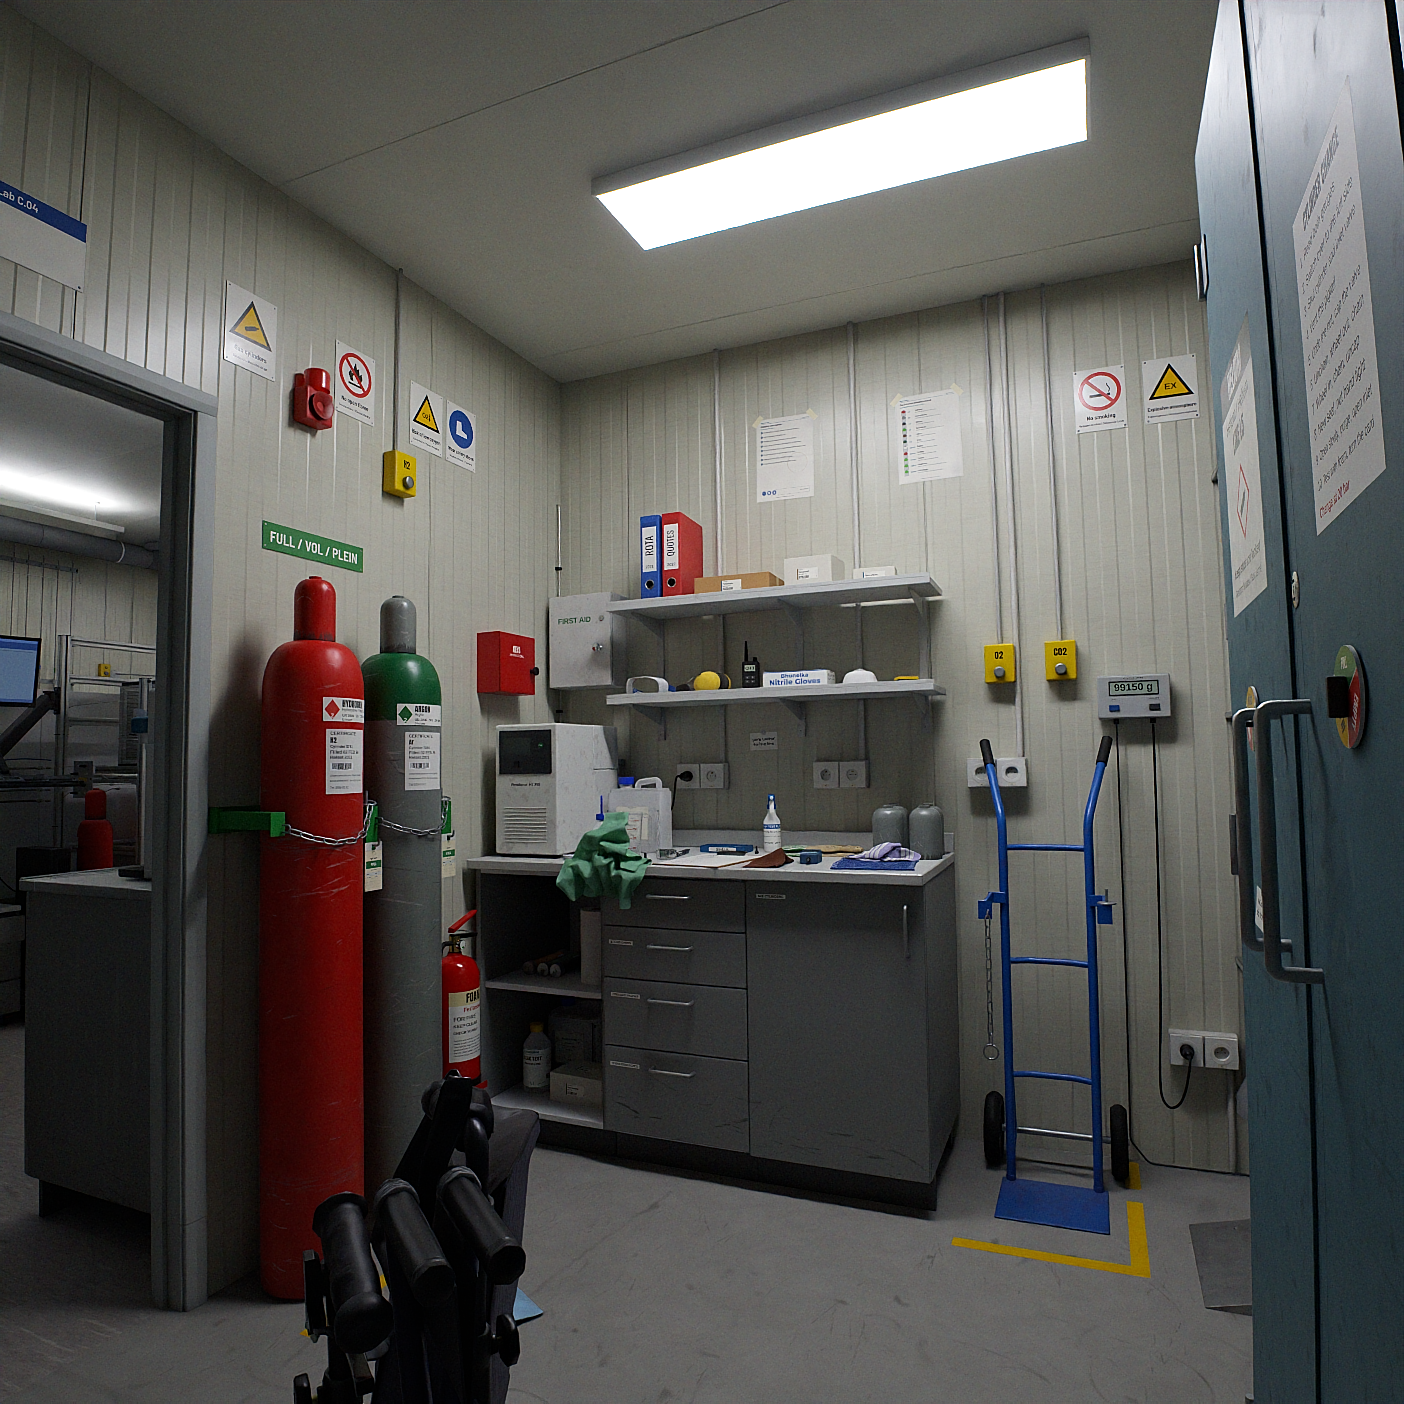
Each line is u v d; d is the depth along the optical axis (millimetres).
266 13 1741
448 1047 2598
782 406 3179
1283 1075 1042
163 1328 1865
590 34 1823
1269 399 953
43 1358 1755
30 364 1762
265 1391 1674
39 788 4801
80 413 5311
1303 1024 912
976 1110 2802
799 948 2464
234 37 1797
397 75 1921
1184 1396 1620
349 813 2100
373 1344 641
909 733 2947
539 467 3390
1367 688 680
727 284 2827
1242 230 1063
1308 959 899
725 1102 2523
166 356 1994
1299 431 850
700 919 2582
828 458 3103
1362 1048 721
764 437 3199
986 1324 1862
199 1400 1645
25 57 1715
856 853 2815
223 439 2127
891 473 3015
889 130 2069
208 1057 2024
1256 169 953
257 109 2006
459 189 2323
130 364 1900
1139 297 2739
